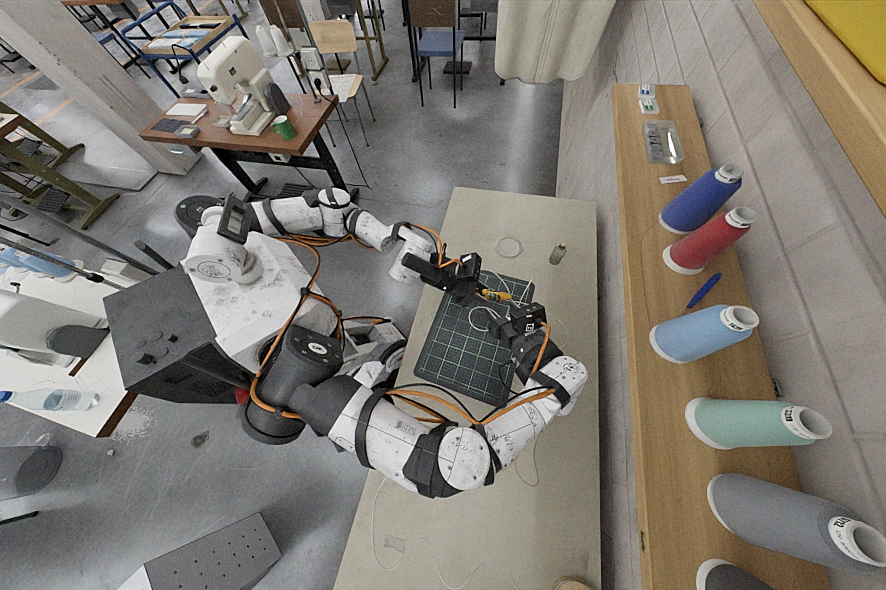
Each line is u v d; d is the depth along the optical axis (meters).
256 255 0.469
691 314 0.343
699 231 0.398
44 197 2.591
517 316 0.535
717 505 0.297
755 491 0.272
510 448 0.417
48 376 0.991
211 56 1.355
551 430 0.735
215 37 2.199
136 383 0.374
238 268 0.394
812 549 0.226
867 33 0.203
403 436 0.383
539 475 0.692
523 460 0.710
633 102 0.652
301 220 0.662
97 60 2.024
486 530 0.652
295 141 1.522
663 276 0.441
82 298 1.144
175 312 0.433
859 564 0.212
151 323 0.423
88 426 0.894
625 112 0.638
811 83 0.222
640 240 0.475
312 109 1.658
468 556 0.634
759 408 0.276
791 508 0.241
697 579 0.282
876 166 0.173
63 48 1.866
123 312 0.431
